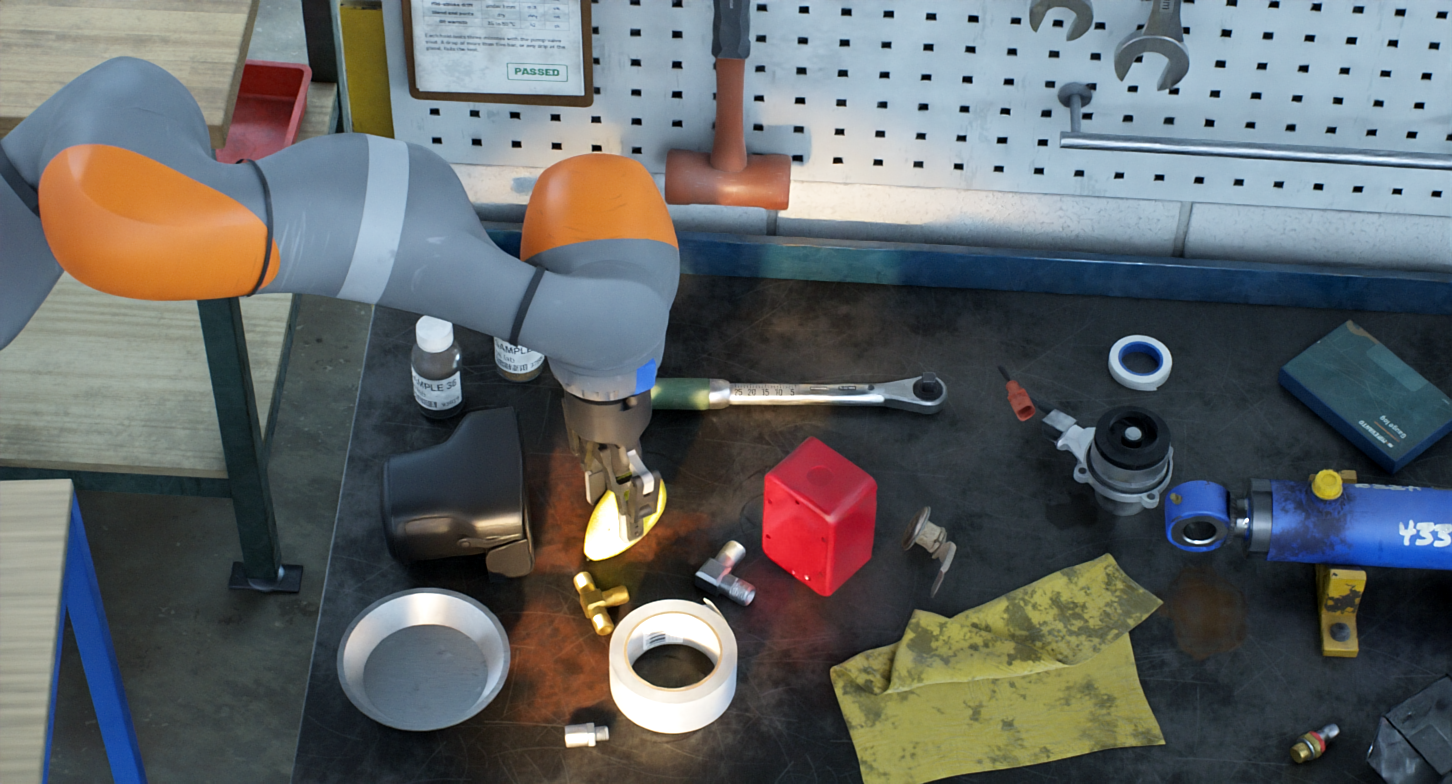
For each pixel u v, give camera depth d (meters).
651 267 2.452
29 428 3.658
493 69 2.718
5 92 3.147
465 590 2.694
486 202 2.941
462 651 2.635
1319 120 2.763
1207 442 2.820
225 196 2.333
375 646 2.635
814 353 2.881
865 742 2.596
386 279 2.412
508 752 2.584
